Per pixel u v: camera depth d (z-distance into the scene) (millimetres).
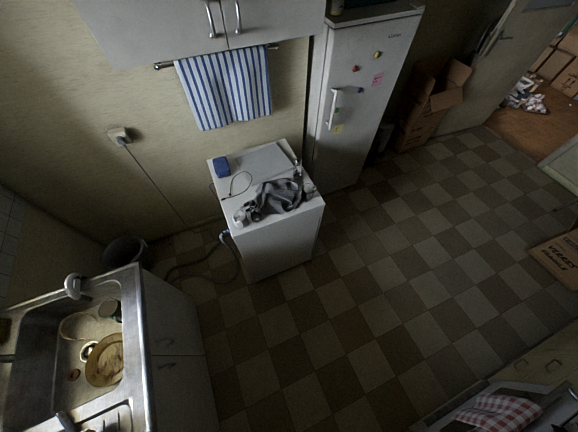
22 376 831
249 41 845
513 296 1818
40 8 790
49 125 1064
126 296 945
